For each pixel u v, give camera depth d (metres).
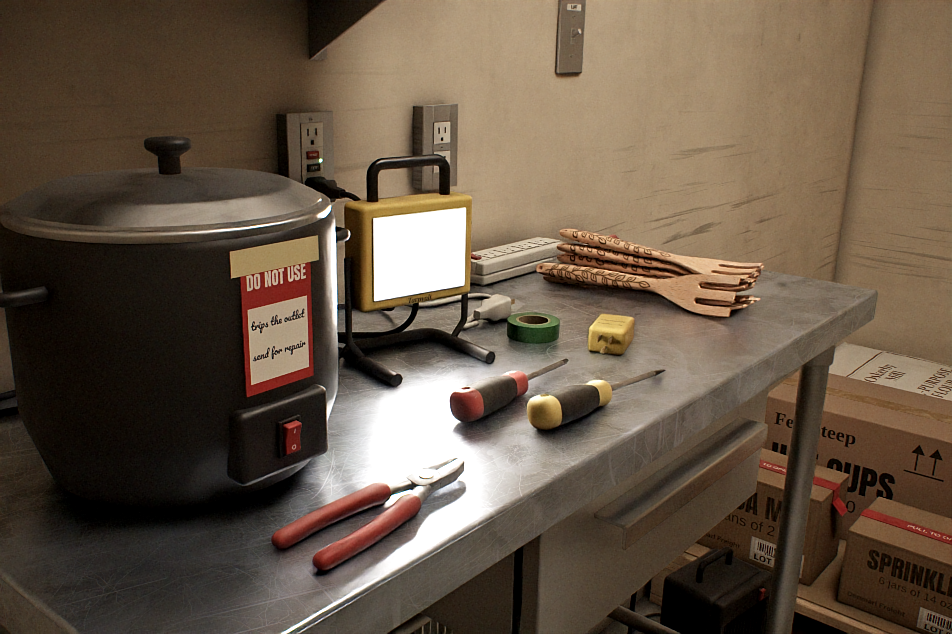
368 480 0.730
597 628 2.004
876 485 2.051
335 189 1.080
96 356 0.611
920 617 1.788
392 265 0.941
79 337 0.609
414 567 0.622
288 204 0.661
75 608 0.561
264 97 1.059
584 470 0.775
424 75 1.251
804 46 2.219
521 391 0.896
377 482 0.694
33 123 0.867
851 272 2.709
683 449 0.942
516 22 1.376
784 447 2.167
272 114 1.073
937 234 2.537
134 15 0.921
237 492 0.675
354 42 1.145
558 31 1.455
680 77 1.789
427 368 0.978
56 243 0.597
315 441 0.690
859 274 2.696
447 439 0.807
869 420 2.035
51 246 0.597
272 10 1.044
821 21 2.268
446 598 0.853
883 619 1.837
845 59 2.445
